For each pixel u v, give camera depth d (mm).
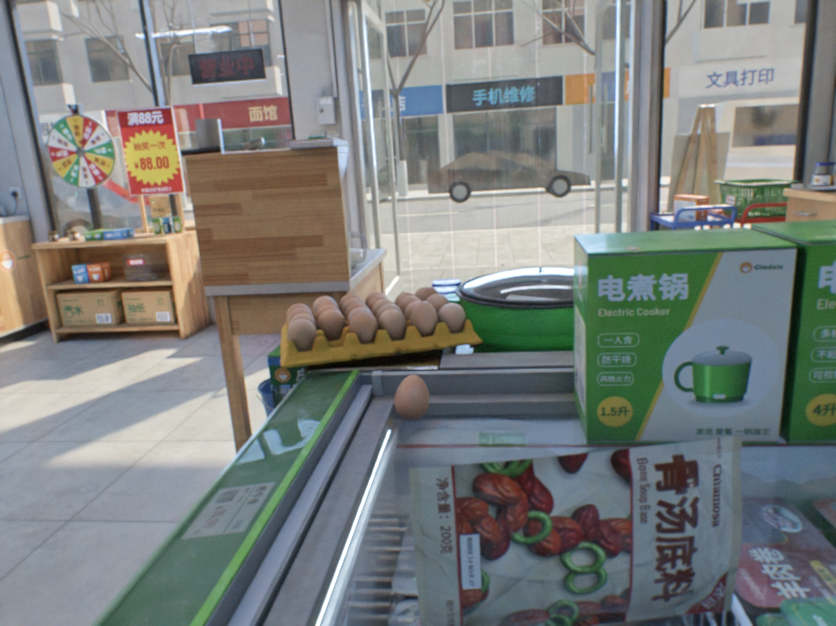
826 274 598
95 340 4370
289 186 1698
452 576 394
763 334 620
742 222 3523
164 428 2772
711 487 393
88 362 3851
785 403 650
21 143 4462
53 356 4032
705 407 648
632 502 389
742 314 618
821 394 630
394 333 908
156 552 1860
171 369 3611
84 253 4593
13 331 4399
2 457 2576
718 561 410
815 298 605
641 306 629
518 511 382
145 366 3699
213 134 1749
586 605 406
